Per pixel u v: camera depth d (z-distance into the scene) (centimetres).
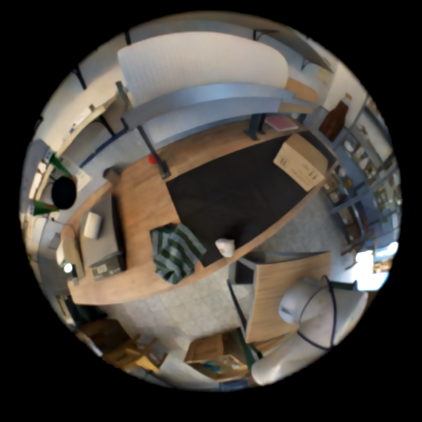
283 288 27.1
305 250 108.9
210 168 50.6
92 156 35.0
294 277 28.1
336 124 70.4
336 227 113.4
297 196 43.4
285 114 76.4
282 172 48.7
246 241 37.8
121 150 45.2
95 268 28.8
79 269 27.1
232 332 74.5
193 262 34.3
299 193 43.9
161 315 85.5
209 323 82.4
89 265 28.4
